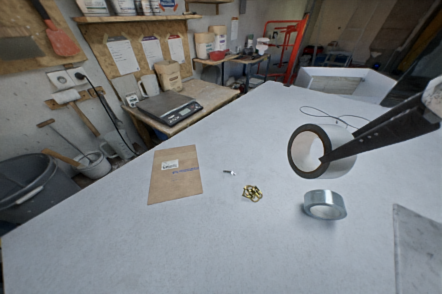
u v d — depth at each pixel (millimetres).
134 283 369
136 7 880
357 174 612
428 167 637
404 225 451
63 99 772
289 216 487
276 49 2967
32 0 590
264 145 749
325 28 4469
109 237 445
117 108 1079
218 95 1205
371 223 470
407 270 373
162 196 539
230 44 1779
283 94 1214
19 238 444
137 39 985
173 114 898
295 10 2895
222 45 1460
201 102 1112
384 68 3900
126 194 550
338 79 1799
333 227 462
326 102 1102
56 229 462
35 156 781
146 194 550
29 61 670
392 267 389
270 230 456
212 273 382
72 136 939
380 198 532
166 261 401
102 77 932
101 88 925
